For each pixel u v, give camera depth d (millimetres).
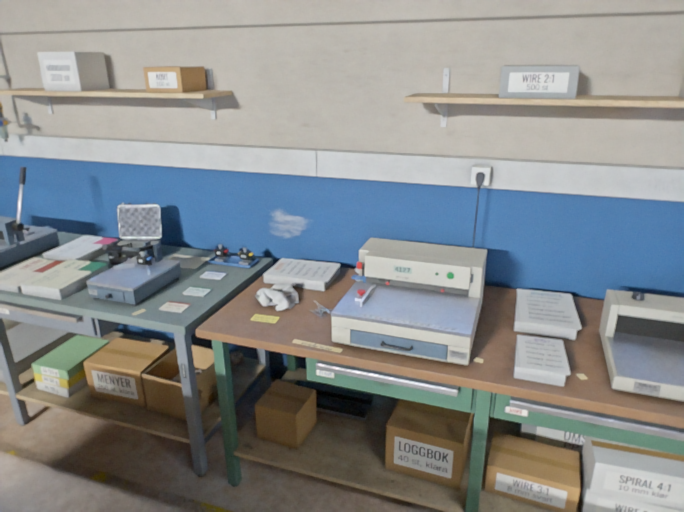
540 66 1819
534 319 1929
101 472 2364
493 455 1986
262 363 2813
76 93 2496
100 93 2449
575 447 2119
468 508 1881
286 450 2205
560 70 1803
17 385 2596
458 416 2065
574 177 2064
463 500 1949
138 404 2491
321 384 2646
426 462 2011
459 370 1699
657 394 1538
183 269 2531
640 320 1742
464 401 1733
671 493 1732
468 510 1884
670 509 1746
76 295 2265
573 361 1743
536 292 2148
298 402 2221
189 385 2147
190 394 2164
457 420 2042
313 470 2097
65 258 2597
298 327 1979
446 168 2221
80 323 2242
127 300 2155
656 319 1724
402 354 1793
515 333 1921
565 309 2002
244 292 2278
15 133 3051
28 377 2728
